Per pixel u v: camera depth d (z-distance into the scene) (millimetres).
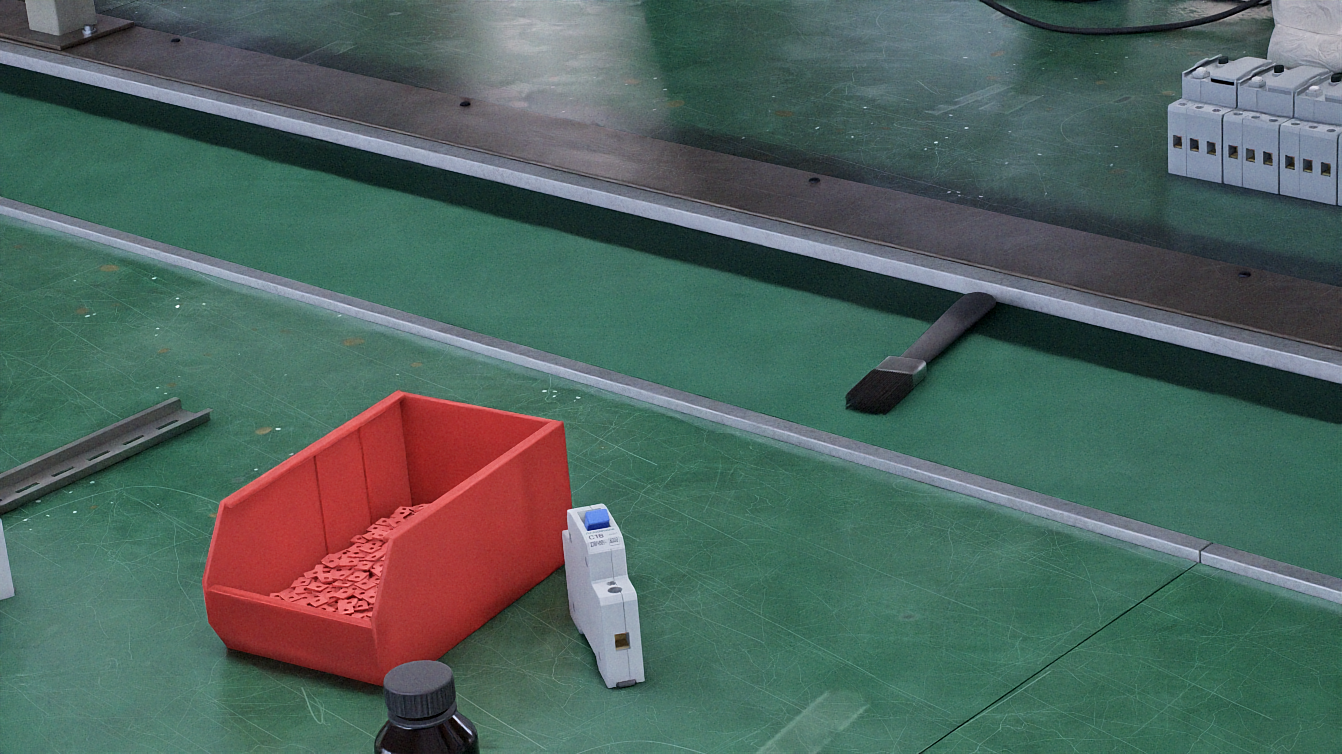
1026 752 1357
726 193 2023
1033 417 1686
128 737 1432
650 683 1442
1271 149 1969
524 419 1553
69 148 2257
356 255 2003
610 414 1734
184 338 1891
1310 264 1862
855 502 1605
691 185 2043
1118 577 1504
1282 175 1971
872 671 1436
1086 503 1583
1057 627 1462
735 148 2143
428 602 1465
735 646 1469
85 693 1475
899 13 2413
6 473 1704
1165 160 2053
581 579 1461
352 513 1575
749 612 1500
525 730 1410
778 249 1954
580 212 2046
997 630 1464
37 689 1483
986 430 1675
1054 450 1645
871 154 2109
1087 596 1488
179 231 2072
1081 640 1448
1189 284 1815
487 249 1995
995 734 1374
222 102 2300
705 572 1543
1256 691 1391
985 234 1917
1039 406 1699
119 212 2117
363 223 2059
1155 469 1614
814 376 1762
